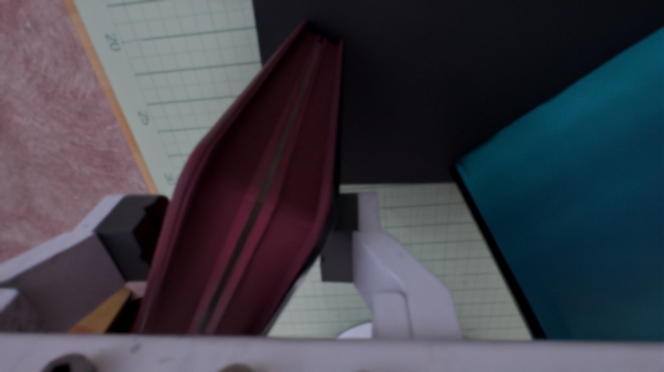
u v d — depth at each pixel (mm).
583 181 165
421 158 251
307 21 193
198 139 251
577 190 164
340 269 84
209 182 60
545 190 177
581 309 130
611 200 149
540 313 141
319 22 205
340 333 367
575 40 205
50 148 1118
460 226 285
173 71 226
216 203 62
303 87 128
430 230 289
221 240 67
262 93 99
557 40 206
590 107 195
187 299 76
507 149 219
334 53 185
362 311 347
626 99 181
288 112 95
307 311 350
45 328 70
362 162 254
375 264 70
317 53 180
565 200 165
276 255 68
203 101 236
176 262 70
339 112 100
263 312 77
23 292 71
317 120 102
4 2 893
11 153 1134
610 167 160
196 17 208
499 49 210
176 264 71
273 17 204
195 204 62
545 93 223
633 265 127
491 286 321
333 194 64
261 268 70
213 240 67
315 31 208
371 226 77
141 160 266
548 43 207
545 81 219
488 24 202
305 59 149
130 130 253
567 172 175
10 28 926
